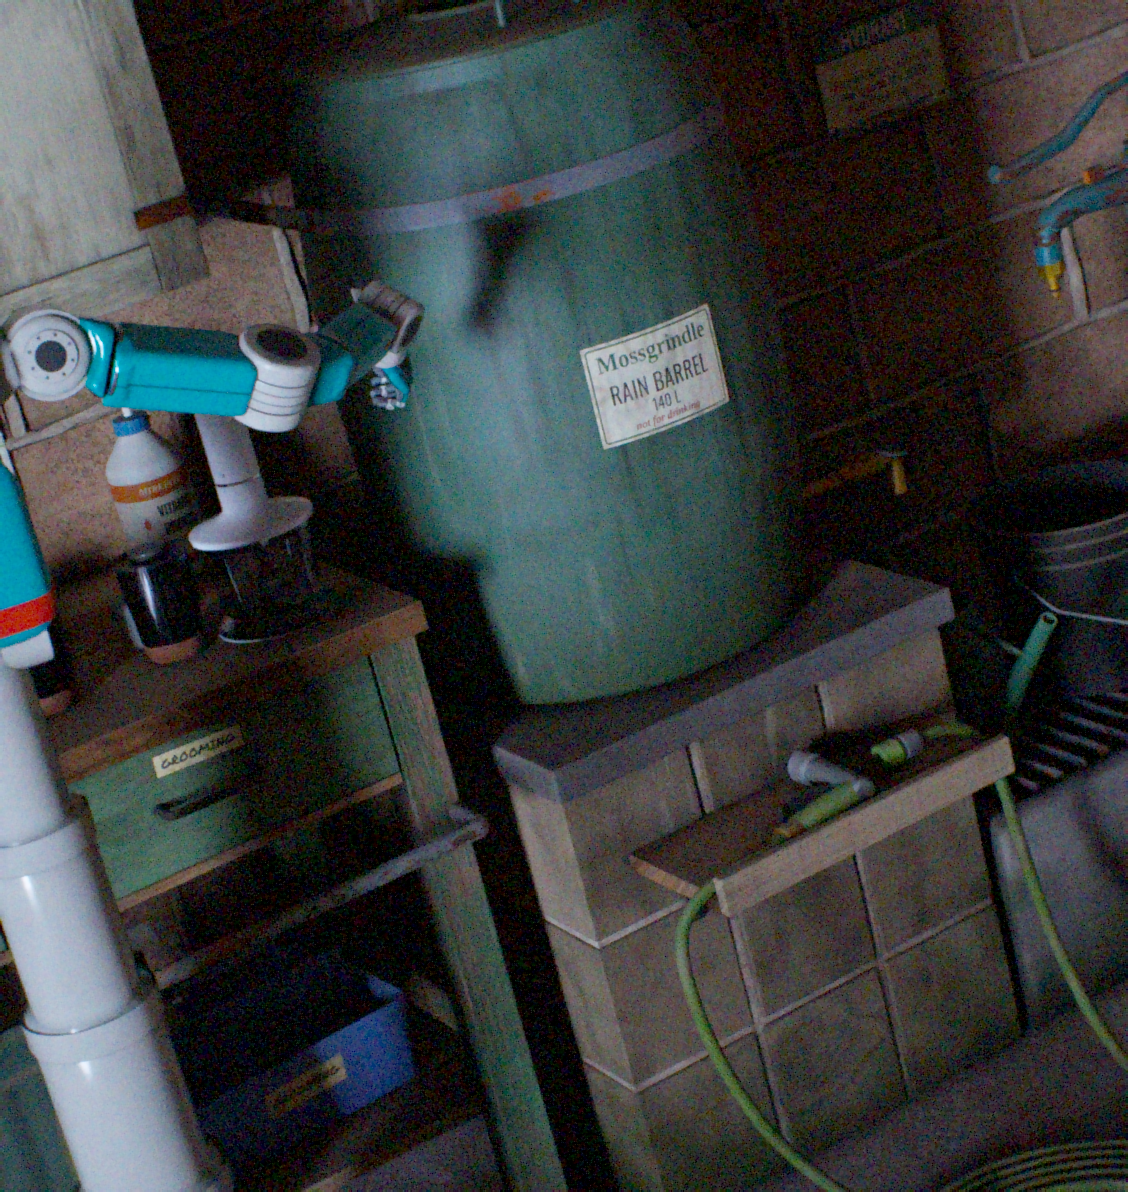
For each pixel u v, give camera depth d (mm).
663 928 3367
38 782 2649
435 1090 3427
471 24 3193
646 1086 3402
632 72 3165
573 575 3289
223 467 3129
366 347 2756
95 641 3298
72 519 3530
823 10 3953
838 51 3973
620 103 3154
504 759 3317
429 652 3684
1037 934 3670
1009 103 4148
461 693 3519
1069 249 4249
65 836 2660
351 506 3724
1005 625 4215
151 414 3557
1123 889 3732
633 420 3222
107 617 3373
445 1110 3376
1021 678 3670
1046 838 3646
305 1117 3378
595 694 3371
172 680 3104
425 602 3430
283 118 3572
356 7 3595
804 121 3964
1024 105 4162
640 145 3167
